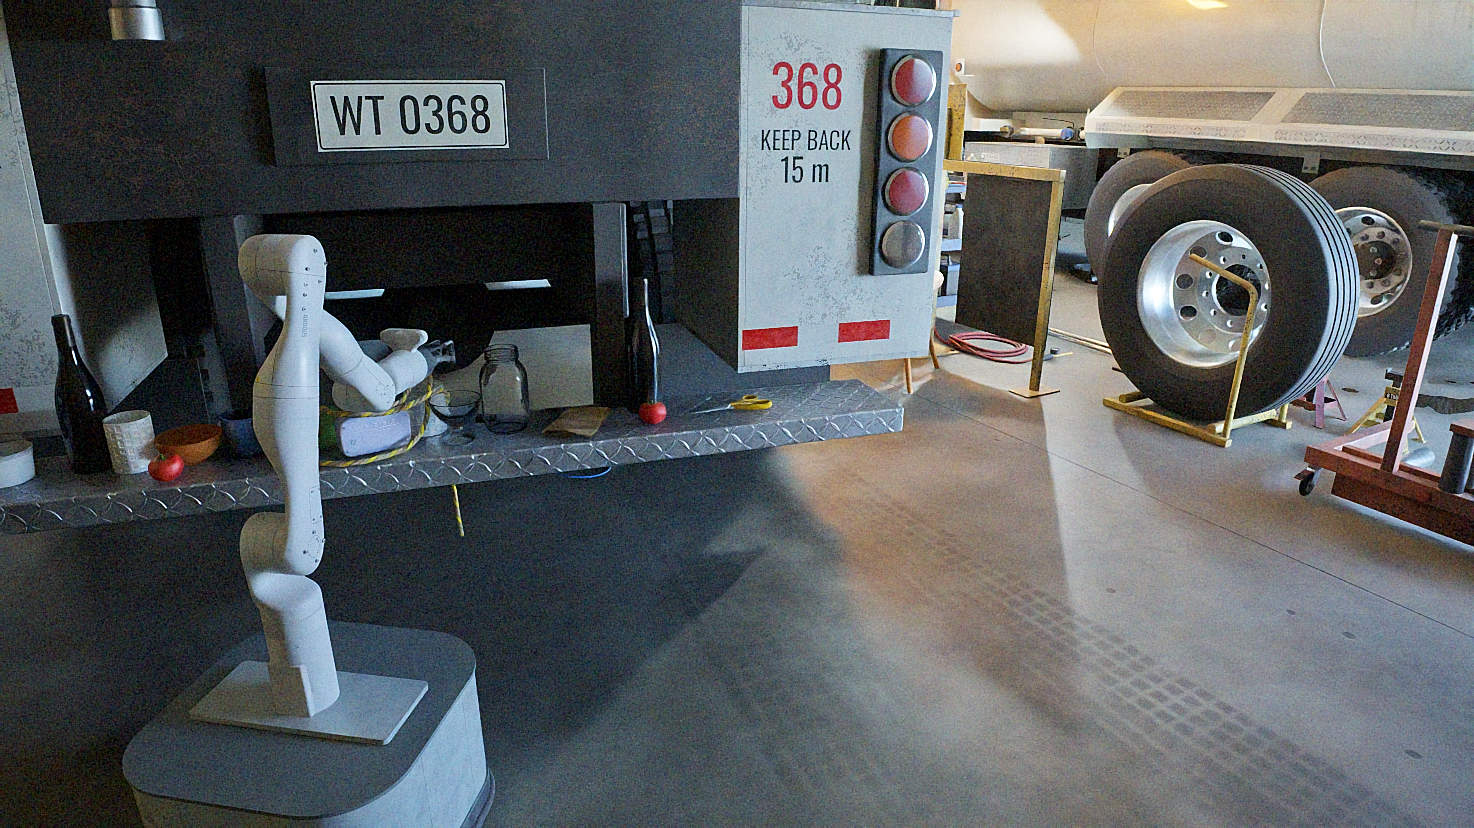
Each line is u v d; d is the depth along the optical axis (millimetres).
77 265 1659
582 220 1977
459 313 2887
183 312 2366
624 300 1981
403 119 1659
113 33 1401
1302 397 3795
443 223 2101
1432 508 2594
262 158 1610
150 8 1408
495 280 2184
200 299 2381
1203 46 5146
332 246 2034
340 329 1390
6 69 1428
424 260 2113
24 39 1424
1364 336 4556
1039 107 6931
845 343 2146
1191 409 3557
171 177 1568
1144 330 3715
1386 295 4647
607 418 1883
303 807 1176
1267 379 3242
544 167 1786
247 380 1676
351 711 1359
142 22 1401
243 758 1262
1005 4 6453
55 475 1551
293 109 1592
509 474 1716
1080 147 6444
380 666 1490
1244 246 3514
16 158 1474
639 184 1861
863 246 2080
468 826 1479
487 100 1699
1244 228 3239
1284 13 4667
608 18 1736
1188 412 3580
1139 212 3626
